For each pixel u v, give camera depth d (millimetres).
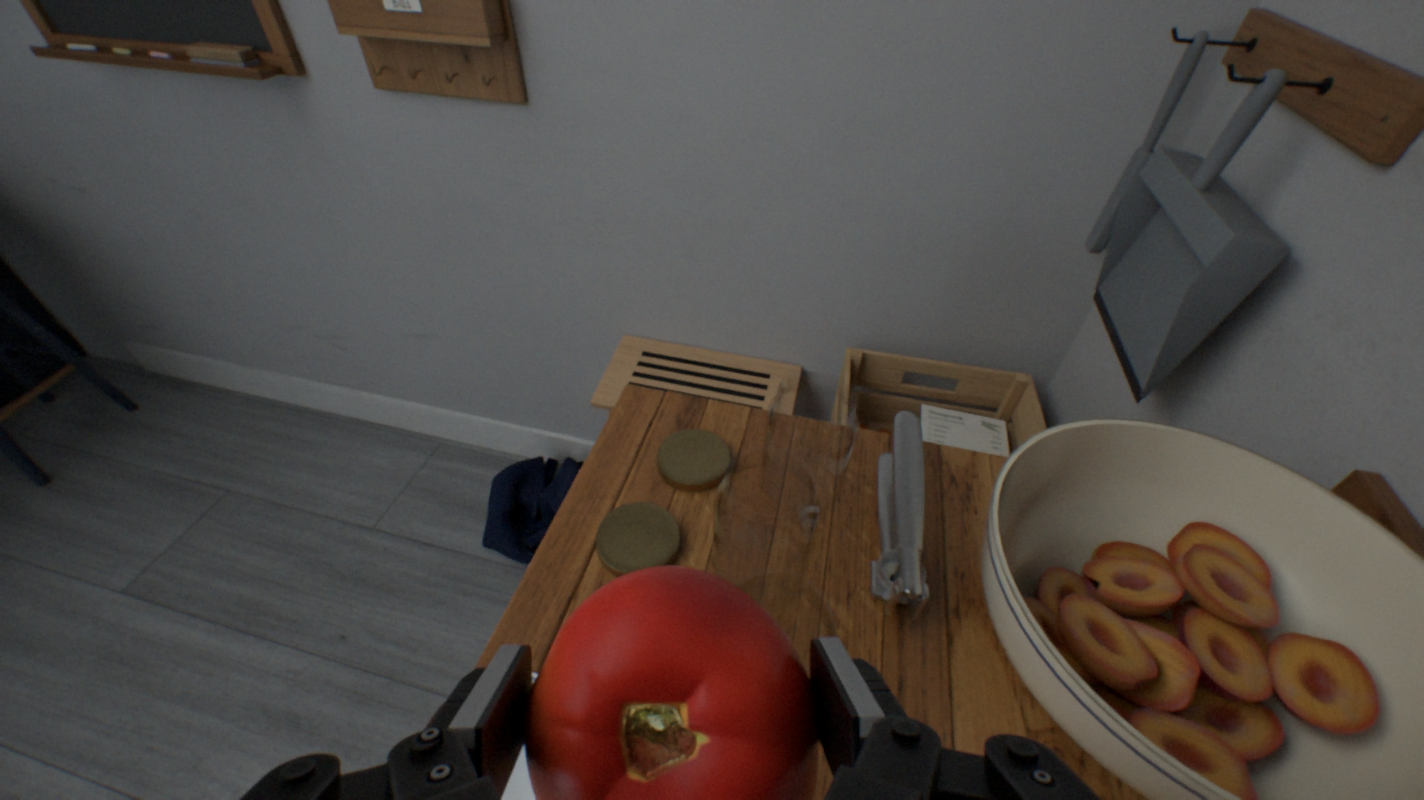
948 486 509
